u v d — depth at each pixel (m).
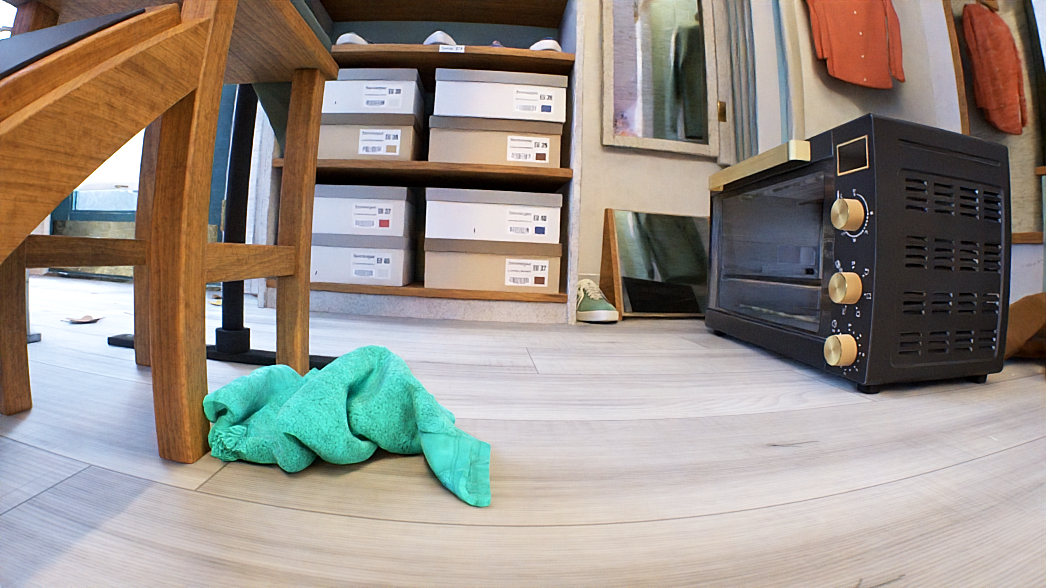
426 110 1.362
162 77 0.219
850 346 0.487
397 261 1.078
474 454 0.325
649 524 0.239
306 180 0.469
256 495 0.239
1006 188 0.453
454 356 0.683
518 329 0.977
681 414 0.439
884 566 0.168
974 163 0.455
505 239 1.092
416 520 0.238
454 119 1.087
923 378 0.459
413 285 1.133
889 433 0.343
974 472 0.239
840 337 0.497
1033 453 0.243
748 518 0.236
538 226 1.096
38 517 0.157
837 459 0.304
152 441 0.279
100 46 0.183
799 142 0.608
